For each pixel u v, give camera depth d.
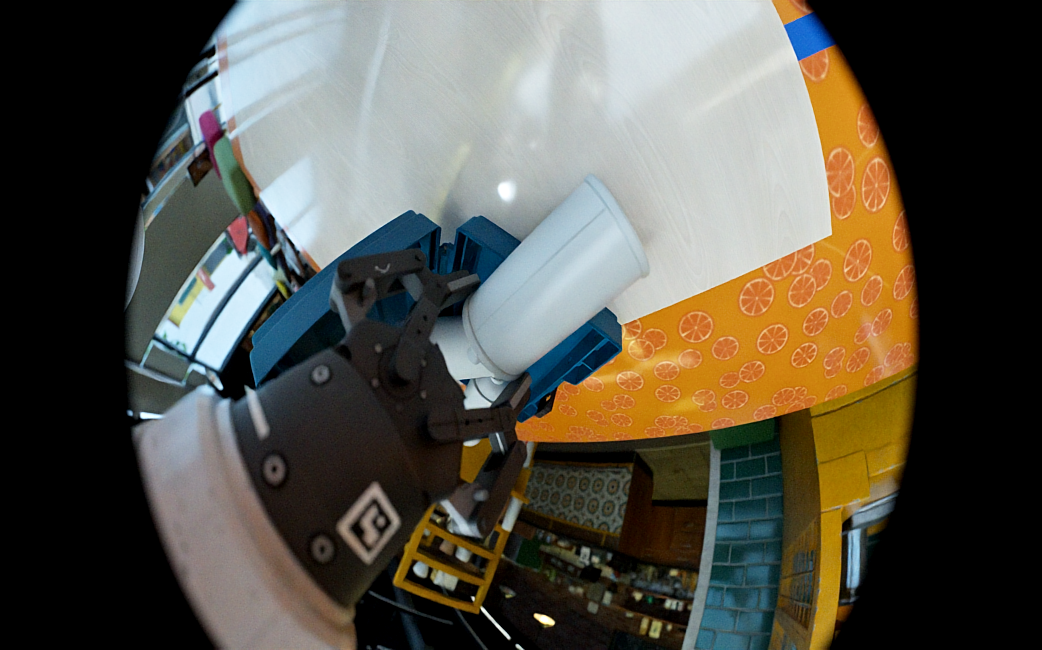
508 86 0.131
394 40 0.116
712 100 0.083
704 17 0.053
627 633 2.366
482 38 0.109
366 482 0.055
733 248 0.134
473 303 0.167
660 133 0.114
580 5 0.079
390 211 0.260
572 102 0.125
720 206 0.122
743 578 0.448
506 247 0.206
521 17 0.093
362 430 0.059
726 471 0.754
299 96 0.162
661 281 0.185
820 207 0.070
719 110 0.085
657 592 2.513
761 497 0.562
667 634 1.950
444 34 0.110
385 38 0.114
